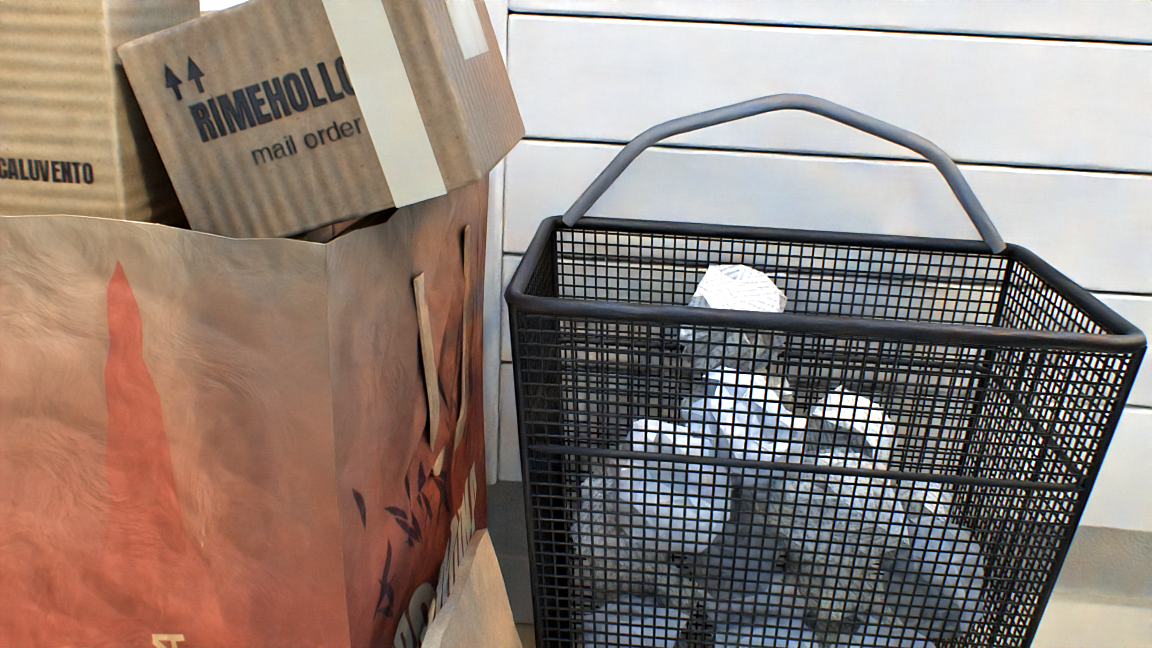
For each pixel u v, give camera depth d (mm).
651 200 606
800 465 459
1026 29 558
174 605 394
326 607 375
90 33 348
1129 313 603
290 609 379
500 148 386
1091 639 741
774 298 546
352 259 353
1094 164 578
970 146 581
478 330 582
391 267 387
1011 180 585
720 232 587
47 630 401
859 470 457
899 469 614
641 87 586
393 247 391
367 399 372
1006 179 585
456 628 416
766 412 452
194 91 349
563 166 605
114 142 360
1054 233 592
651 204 607
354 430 364
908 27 564
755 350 439
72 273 358
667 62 581
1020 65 565
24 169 367
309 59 341
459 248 509
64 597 396
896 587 522
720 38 574
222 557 380
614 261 624
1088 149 575
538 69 588
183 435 369
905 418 635
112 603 398
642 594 496
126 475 380
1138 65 559
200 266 348
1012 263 578
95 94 355
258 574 378
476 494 621
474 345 569
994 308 609
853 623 491
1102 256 594
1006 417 441
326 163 352
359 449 371
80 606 397
